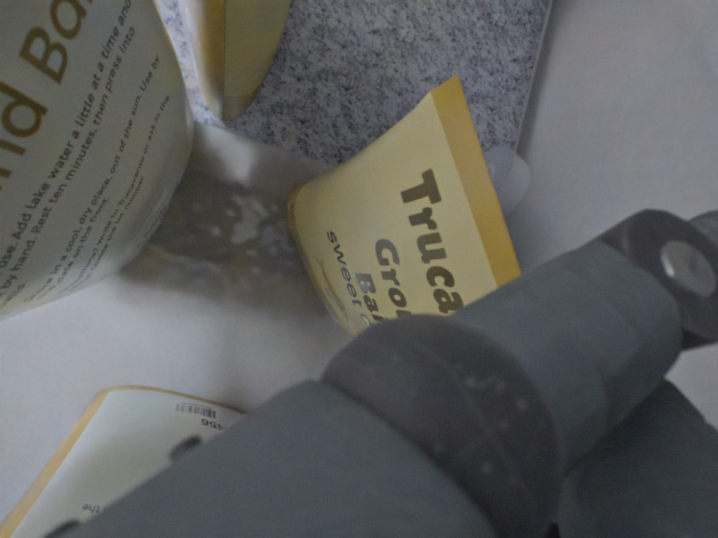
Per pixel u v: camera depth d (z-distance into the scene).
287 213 0.274
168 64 0.134
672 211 0.241
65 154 0.101
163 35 0.125
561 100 0.345
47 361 0.247
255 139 0.274
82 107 0.099
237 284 0.282
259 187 0.280
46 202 0.104
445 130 0.101
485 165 0.094
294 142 0.284
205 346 0.280
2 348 0.238
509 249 0.101
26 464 0.249
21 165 0.090
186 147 0.212
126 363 0.263
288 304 0.298
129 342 0.262
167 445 0.203
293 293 0.298
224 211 0.274
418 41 0.309
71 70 0.091
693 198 0.232
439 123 0.102
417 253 0.129
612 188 0.282
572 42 0.346
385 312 0.163
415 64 0.311
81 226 0.124
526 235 0.351
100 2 0.092
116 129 0.117
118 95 0.113
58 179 0.103
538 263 0.332
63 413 0.253
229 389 0.290
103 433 0.197
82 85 0.097
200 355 0.280
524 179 0.276
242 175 0.275
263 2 0.132
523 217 0.359
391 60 0.303
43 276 0.118
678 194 0.240
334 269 0.191
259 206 0.282
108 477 0.167
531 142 0.369
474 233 0.111
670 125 0.253
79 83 0.095
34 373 0.245
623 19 0.302
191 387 0.280
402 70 0.307
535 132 0.367
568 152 0.326
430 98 0.100
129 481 0.169
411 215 0.123
